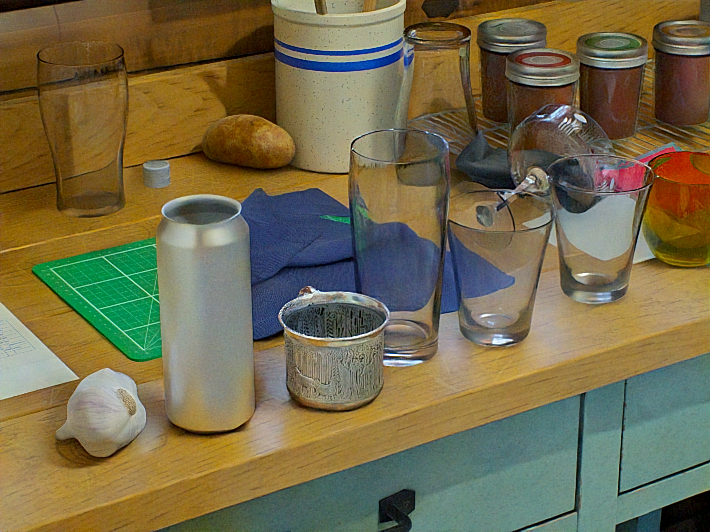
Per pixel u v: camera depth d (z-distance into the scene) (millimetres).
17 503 1187
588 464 1478
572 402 1444
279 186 1730
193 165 1785
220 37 1831
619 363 1412
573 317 1451
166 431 1277
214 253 1206
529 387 1366
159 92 1766
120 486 1206
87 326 1440
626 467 1509
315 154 1753
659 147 1751
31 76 1730
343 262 1544
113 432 1214
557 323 1441
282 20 1723
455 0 1976
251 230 1555
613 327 1434
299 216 1643
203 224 1202
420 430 1320
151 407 1311
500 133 1871
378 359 1304
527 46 1799
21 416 1304
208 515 1279
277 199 1690
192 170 1772
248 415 1276
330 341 1271
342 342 1273
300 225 1623
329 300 1343
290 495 1315
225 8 1828
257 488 1254
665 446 1527
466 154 1696
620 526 2361
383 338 1305
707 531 2572
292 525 1326
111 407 1217
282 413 1302
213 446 1257
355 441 1289
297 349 1289
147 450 1252
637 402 1487
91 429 1212
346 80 1717
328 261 1532
